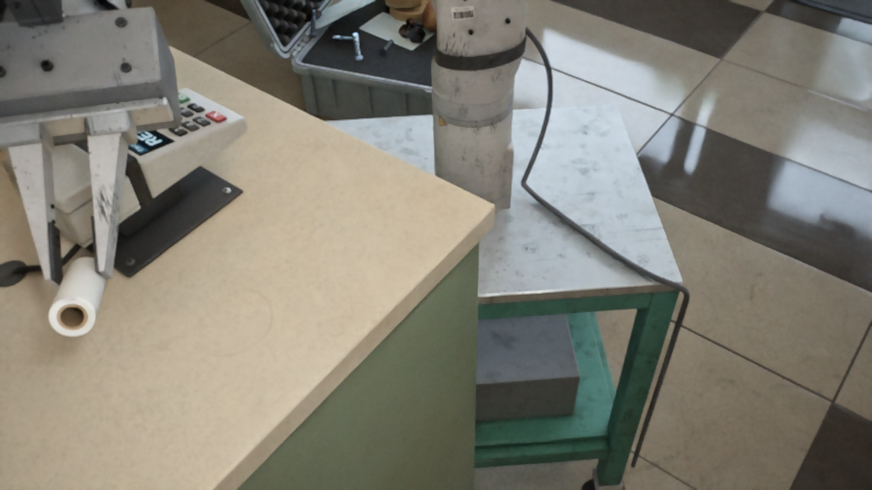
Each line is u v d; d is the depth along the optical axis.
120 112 0.444
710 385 1.487
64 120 0.442
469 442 1.045
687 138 1.978
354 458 0.764
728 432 1.419
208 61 2.259
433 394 0.862
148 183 0.703
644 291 0.910
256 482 0.629
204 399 0.623
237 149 0.831
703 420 1.436
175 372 0.641
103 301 0.694
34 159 0.433
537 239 0.953
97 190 0.431
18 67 0.425
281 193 0.784
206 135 0.734
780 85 2.118
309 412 0.642
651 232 0.957
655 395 1.056
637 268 0.909
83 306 0.385
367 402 0.733
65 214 0.651
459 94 0.847
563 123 1.104
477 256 0.794
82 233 0.666
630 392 1.063
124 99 0.443
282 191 0.785
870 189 1.837
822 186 1.848
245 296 0.694
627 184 1.016
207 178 0.795
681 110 2.055
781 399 1.462
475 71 0.823
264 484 0.641
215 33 2.360
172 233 0.744
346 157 0.818
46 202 0.428
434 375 0.840
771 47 2.241
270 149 0.830
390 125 1.110
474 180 0.933
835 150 1.934
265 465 0.629
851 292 1.630
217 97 0.895
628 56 2.228
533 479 1.366
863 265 1.680
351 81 1.930
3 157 0.831
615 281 0.906
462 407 0.960
